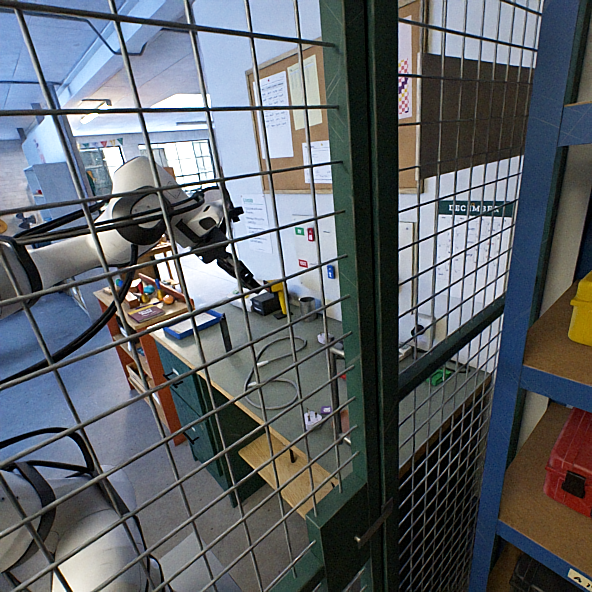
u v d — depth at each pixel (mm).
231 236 298
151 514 1783
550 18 392
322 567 493
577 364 532
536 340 604
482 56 845
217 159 275
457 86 494
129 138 8414
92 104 4707
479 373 1107
